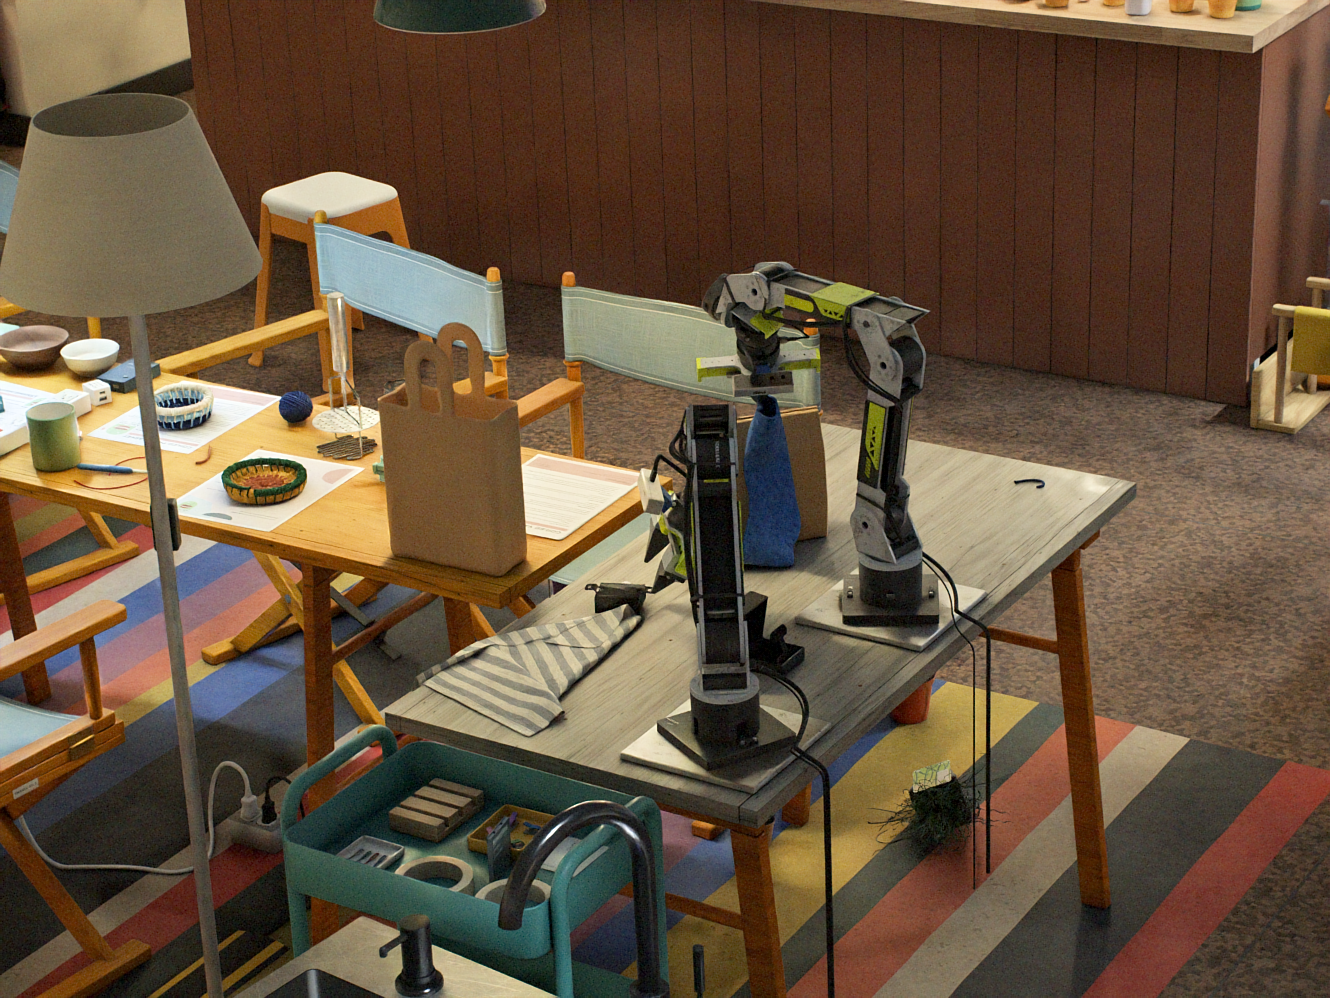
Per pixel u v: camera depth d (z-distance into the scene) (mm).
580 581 4592
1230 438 6909
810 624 4412
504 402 4540
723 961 4960
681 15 7516
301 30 8195
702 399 7270
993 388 7256
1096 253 7137
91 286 3741
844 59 7310
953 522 4737
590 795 3967
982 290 7341
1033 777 5487
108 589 6403
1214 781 5449
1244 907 5056
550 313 7876
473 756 4057
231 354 5858
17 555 5792
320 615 4829
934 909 5083
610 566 4638
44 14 9383
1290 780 5443
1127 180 7023
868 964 4935
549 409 5535
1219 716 5677
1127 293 7132
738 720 4028
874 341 4254
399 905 3789
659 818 3856
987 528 4711
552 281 8050
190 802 4207
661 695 4232
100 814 5506
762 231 7624
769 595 4519
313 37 8181
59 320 7975
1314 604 6100
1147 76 6900
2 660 4630
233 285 3815
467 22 4541
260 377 7529
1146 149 6968
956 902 5101
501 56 7863
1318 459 6776
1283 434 6917
